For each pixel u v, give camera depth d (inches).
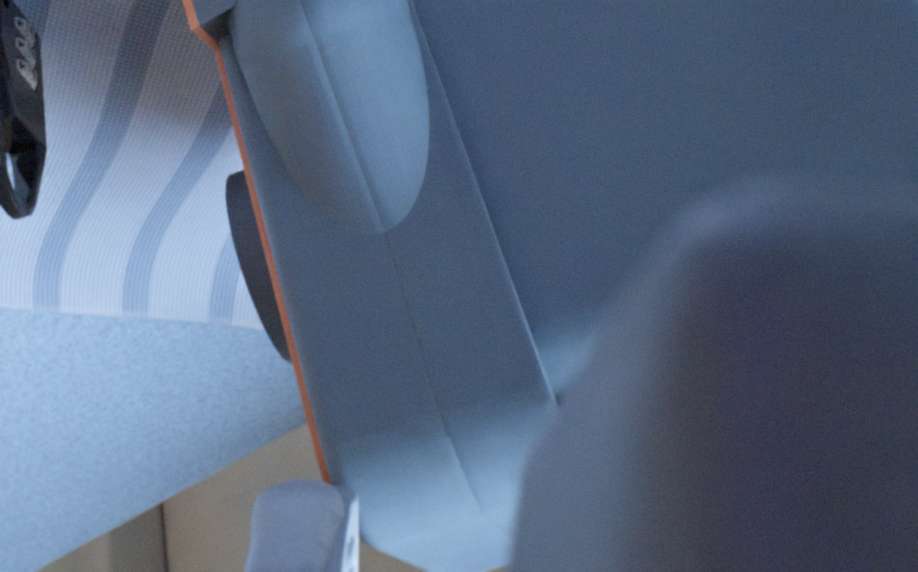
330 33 9.95
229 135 14.89
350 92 9.88
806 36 9.40
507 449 8.85
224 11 10.52
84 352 18.14
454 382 9.06
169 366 18.67
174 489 21.67
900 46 9.13
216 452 20.84
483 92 10.12
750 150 9.19
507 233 9.55
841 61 9.23
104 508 21.92
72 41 13.49
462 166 9.74
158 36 13.57
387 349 9.33
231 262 16.80
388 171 9.78
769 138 9.18
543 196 9.58
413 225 9.67
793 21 9.49
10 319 17.32
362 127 9.84
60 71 13.80
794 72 9.32
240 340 18.35
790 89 9.28
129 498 21.74
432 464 8.96
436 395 9.06
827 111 9.12
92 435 19.96
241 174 11.98
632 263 9.13
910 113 8.91
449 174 9.75
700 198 9.16
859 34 9.27
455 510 9.05
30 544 22.67
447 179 9.74
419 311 9.37
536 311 9.22
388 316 9.43
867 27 9.27
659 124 9.50
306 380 9.50
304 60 9.99
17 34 12.68
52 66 13.73
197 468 21.19
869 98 9.05
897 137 8.87
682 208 9.18
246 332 18.21
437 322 9.29
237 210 11.52
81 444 20.14
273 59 10.14
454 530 9.33
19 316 17.29
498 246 9.40
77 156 14.89
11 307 17.00
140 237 16.19
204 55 13.85
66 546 22.90
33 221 15.70
